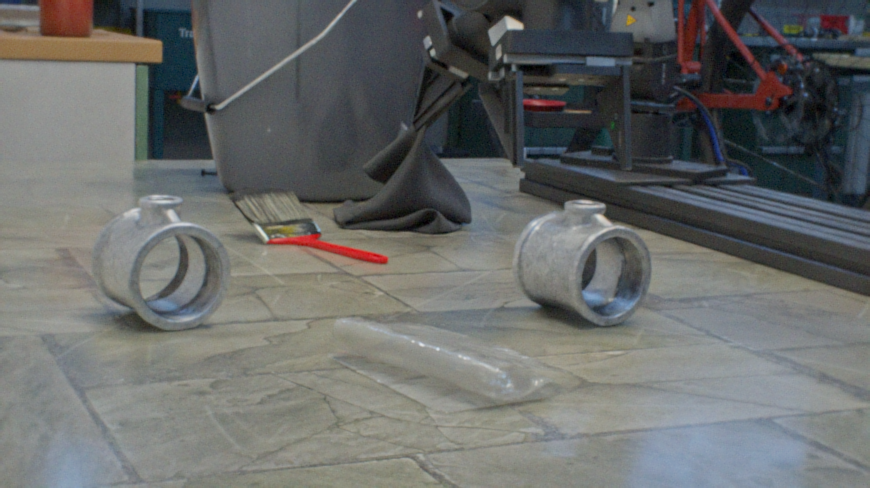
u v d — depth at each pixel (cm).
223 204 146.9
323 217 141.1
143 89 202.2
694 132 670.6
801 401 80.3
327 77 145.4
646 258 98.2
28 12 247.0
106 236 93.5
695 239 134.5
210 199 150.1
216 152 154.1
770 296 110.7
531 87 107.3
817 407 79.2
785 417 76.9
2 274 105.9
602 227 97.0
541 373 84.0
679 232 137.0
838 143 646.0
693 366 87.3
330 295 103.7
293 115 146.4
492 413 75.2
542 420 74.3
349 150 149.2
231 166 152.0
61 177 162.4
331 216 142.0
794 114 306.8
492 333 93.8
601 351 90.1
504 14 127.9
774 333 97.6
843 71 499.5
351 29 144.7
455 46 131.4
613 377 83.8
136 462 64.8
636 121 153.6
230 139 150.5
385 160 141.1
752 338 95.8
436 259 120.4
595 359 88.0
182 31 518.8
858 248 113.2
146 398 75.1
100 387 76.8
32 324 90.5
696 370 86.4
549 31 102.5
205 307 91.4
